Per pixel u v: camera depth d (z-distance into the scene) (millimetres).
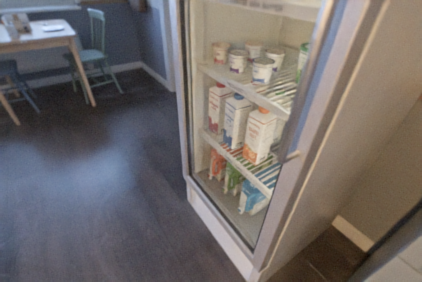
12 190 1514
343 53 339
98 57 2345
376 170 1030
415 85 657
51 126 2121
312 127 431
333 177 703
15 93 2540
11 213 1374
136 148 1884
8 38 1809
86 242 1237
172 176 1638
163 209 1414
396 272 530
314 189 651
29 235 1264
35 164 1714
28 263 1145
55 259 1163
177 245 1232
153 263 1155
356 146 655
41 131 2054
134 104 2485
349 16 316
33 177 1609
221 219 1002
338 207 1101
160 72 2862
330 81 371
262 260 802
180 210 1410
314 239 1272
